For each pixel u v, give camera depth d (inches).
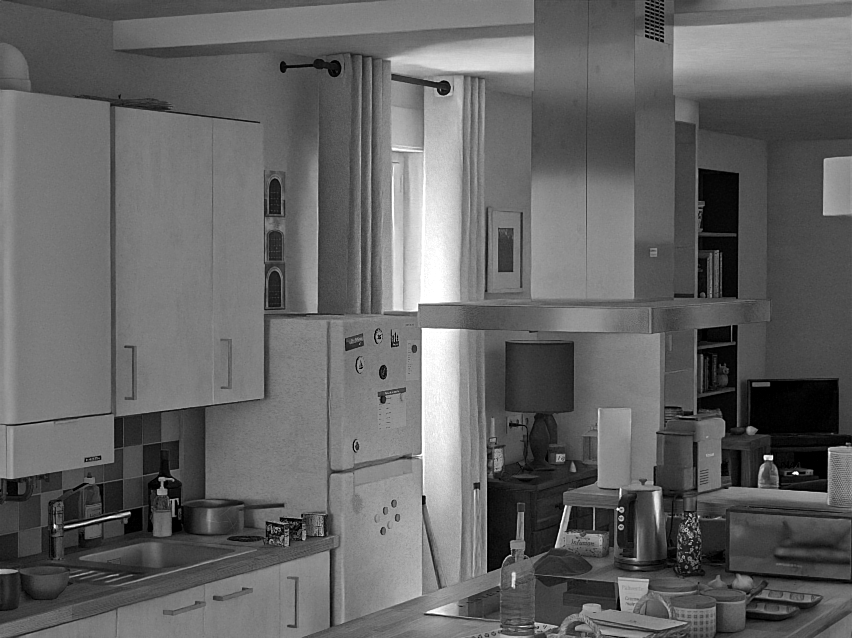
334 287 261.84
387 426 241.84
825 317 459.69
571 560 204.84
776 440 441.06
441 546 292.51
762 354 464.96
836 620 184.33
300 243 267.53
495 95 324.49
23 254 191.12
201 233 221.60
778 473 446.46
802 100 342.42
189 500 243.95
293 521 226.40
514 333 333.33
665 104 181.56
